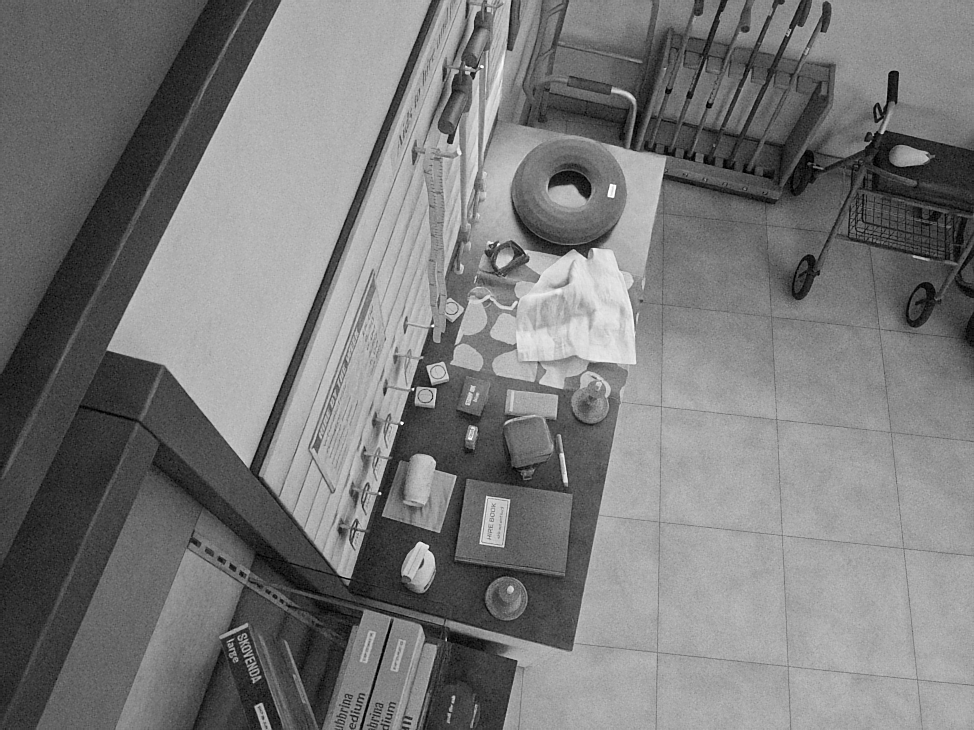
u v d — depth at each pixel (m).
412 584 1.801
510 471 2.031
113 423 0.545
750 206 3.456
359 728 0.793
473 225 2.334
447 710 1.847
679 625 2.717
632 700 2.612
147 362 0.564
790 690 2.643
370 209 1.182
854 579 2.805
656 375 3.103
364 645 0.825
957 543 2.873
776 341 3.187
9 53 0.396
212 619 0.915
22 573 0.501
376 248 1.280
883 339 3.210
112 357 0.565
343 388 1.269
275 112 0.800
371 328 1.367
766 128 3.235
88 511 0.519
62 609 0.501
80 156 0.474
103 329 0.490
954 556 2.853
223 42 0.560
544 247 2.313
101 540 0.531
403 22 1.192
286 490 1.097
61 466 0.531
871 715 2.620
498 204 2.369
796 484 2.942
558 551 1.931
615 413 2.108
